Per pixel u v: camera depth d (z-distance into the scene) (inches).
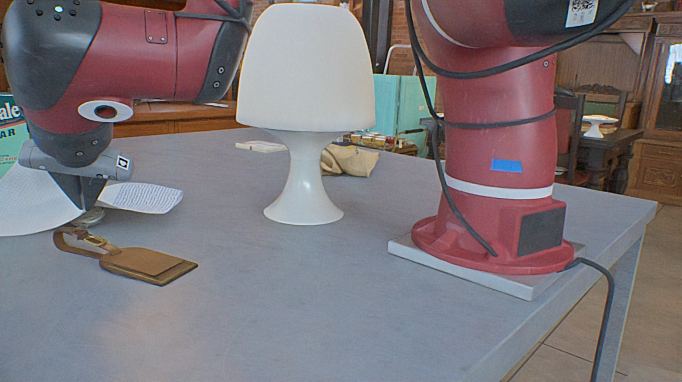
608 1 14.42
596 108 146.78
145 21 17.31
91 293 20.22
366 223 30.77
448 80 23.53
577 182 120.27
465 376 16.00
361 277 22.94
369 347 17.30
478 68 22.21
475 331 18.68
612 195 40.97
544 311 21.36
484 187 23.11
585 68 200.86
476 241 23.63
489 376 17.73
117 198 30.15
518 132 22.32
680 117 183.45
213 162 46.51
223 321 18.55
